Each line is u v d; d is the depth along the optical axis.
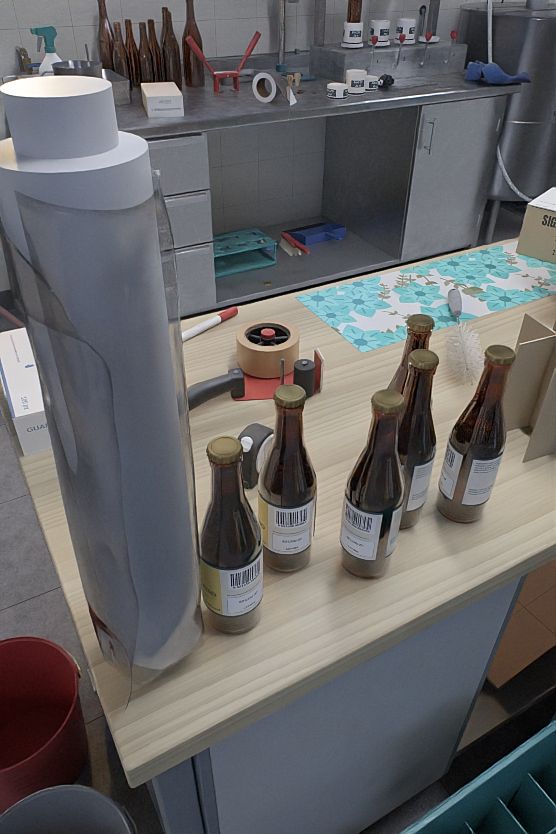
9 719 1.401
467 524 0.756
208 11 2.620
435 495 0.794
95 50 2.495
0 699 1.359
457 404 0.947
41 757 1.140
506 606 0.830
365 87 2.498
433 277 1.289
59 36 2.410
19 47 2.322
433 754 1.047
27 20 2.333
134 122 2.061
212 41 2.692
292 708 0.674
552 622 1.377
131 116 2.124
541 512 0.774
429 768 1.083
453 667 0.859
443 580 0.691
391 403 0.565
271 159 3.130
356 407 0.938
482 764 1.350
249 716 0.589
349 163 3.072
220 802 0.716
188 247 2.367
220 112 2.189
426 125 2.599
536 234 1.344
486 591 0.712
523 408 0.881
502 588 0.787
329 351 1.060
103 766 1.335
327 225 3.282
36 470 0.819
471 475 0.704
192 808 0.711
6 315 2.623
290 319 1.145
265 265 2.873
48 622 1.608
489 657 0.914
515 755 0.840
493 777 0.825
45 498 0.780
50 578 1.715
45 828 1.121
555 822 0.919
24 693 1.389
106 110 0.315
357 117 2.914
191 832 0.747
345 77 2.601
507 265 1.341
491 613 0.817
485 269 1.324
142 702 0.577
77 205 0.313
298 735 0.722
